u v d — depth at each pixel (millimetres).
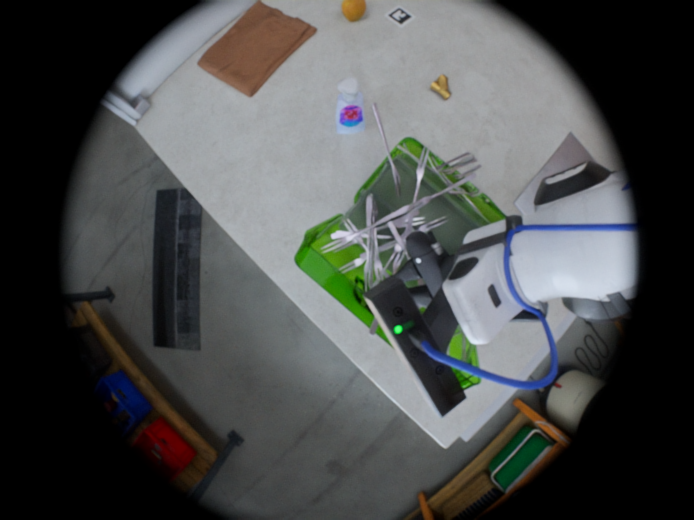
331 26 660
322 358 1468
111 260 1503
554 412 1277
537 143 641
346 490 1426
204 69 648
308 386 1461
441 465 1430
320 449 1441
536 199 245
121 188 1525
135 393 1248
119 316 1485
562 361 1455
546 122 644
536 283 200
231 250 1501
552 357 176
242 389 1461
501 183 636
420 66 652
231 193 639
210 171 642
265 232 633
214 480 1431
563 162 628
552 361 172
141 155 1535
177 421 1277
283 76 653
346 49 656
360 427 1447
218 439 1446
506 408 1444
